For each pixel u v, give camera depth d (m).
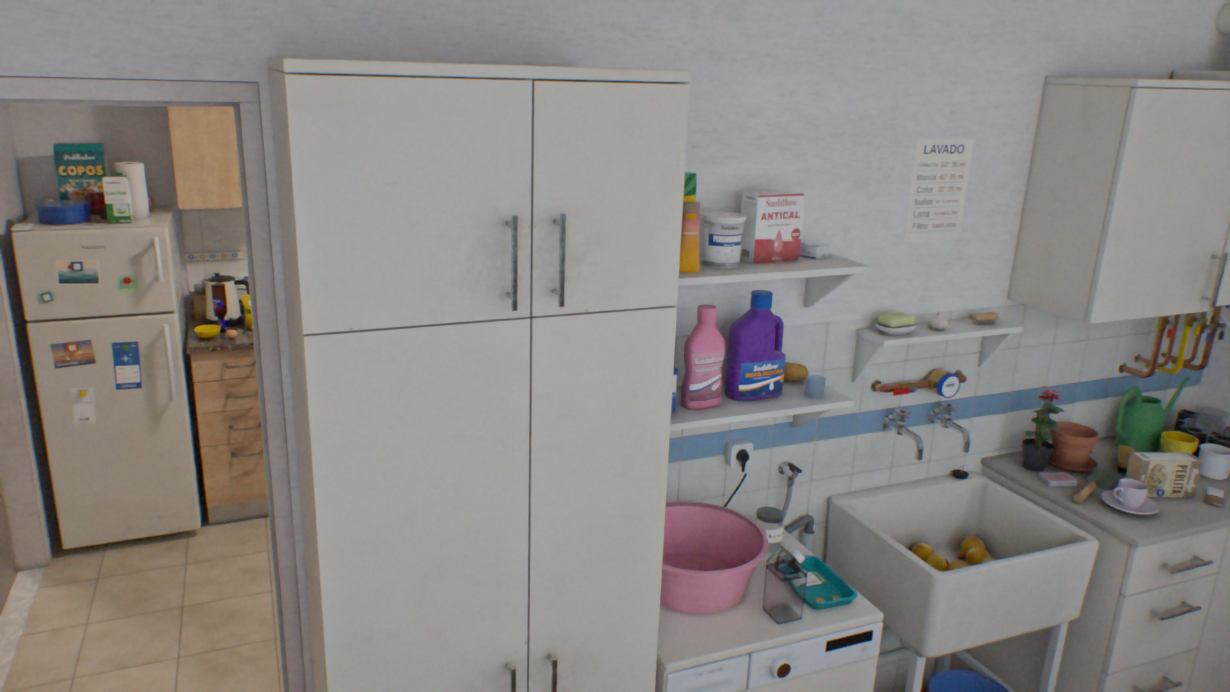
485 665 1.792
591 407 1.714
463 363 1.590
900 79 2.436
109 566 3.813
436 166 1.474
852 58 2.361
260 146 1.884
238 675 3.165
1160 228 2.547
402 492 1.617
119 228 3.591
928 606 2.375
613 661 1.912
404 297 1.516
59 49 1.705
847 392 2.675
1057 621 2.574
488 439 1.651
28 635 3.351
